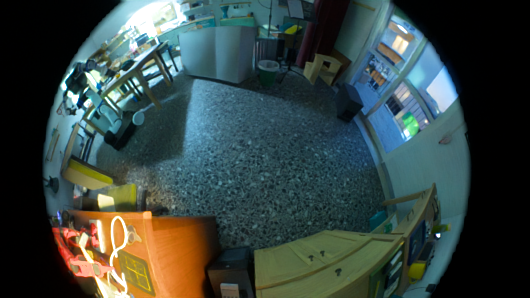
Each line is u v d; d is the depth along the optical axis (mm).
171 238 350
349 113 1194
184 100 1380
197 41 980
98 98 486
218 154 1121
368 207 975
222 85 1472
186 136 1184
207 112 1294
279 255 637
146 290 154
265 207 981
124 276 150
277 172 1080
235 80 1362
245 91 1424
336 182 1062
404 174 787
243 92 1416
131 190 571
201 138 1176
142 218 236
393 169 958
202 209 956
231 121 1250
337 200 1005
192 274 378
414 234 190
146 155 1104
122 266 164
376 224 826
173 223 386
